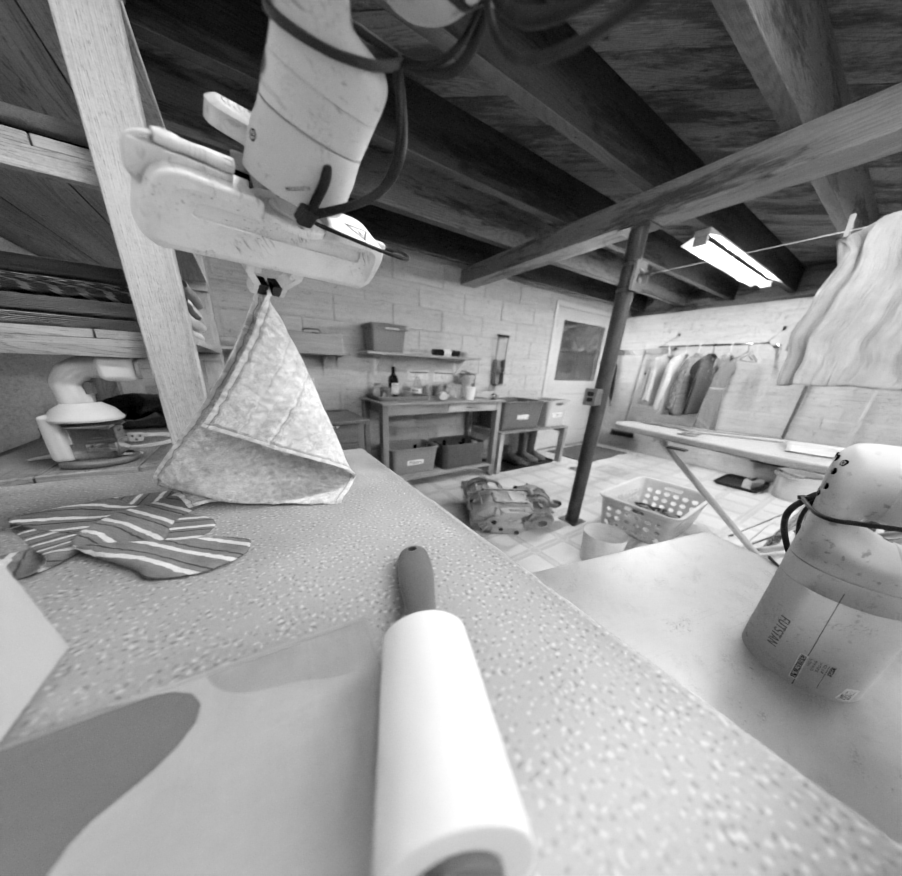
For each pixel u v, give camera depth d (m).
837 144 0.848
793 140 0.911
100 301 0.513
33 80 0.556
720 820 0.132
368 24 0.848
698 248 1.678
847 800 0.228
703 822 0.131
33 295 0.476
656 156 1.169
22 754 0.143
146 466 0.583
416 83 1.013
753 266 1.933
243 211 0.243
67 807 0.126
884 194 1.517
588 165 1.388
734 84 0.983
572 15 0.120
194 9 0.731
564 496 2.224
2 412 0.657
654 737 0.161
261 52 0.809
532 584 0.275
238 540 0.321
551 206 1.454
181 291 0.505
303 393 0.376
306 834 0.122
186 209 0.227
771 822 0.132
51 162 0.421
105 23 0.388
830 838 0.128
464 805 0.096
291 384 0.365
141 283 0.477
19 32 0.474
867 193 1.448
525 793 0.138
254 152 0.216
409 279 2.121
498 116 1.140
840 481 0.271
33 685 0.165
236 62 0.792
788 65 0.760
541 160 1.348
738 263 1.822
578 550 1.548
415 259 2.099
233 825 0.123
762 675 0.323
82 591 0.247
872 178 1.402
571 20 0.820
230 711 0.163
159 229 0.232
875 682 0.320
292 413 0.368
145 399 0.857
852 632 0.277
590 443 1.658
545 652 0.208
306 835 0.121
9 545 0.302
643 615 0.398
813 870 0.119
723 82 0.978
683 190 1.141
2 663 0.153
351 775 0.140
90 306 0.507
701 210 1.176
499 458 2.584
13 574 0.260
